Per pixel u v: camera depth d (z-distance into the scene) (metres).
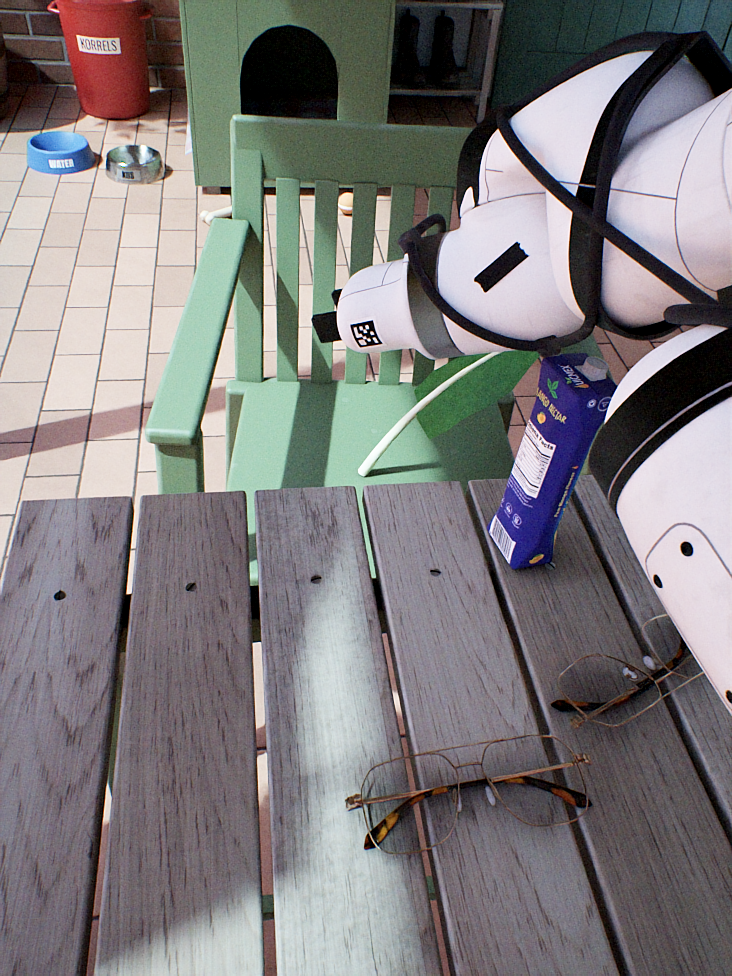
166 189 2.764
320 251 1.212
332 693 0.534
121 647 0.601
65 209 2.609
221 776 0.489
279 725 0.515
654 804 0.494
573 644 0.576
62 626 0.559
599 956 0.432
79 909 0.432
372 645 0.564
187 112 3.278
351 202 2.673
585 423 0.528
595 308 0.396
